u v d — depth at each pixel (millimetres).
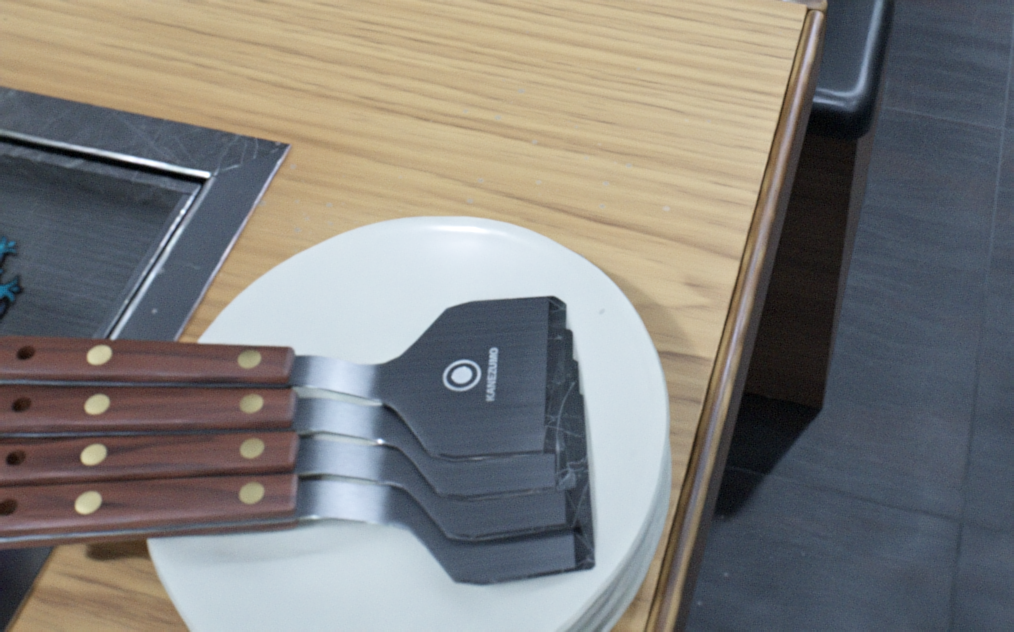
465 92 579
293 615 386
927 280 1336
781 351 1184
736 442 1215
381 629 384
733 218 532
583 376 441
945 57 1550
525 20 610
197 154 552
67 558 437
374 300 463
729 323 499
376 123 567
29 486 397
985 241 1369
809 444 1213
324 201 539
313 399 425
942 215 1392
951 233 1376
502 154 555
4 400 409
